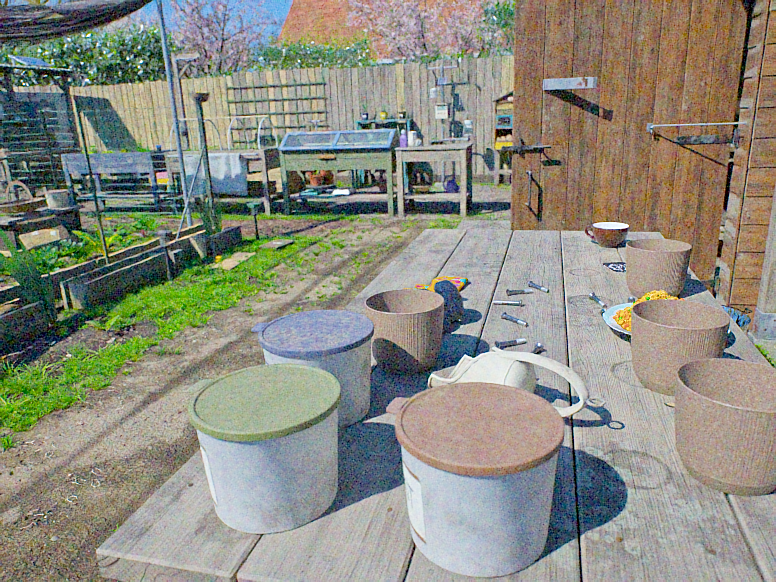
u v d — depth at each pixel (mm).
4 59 11677
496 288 1342
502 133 9016
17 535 1762
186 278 4459
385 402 832
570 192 2981
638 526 570
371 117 9532
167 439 2262
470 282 1389
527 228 3014
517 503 490
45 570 1621
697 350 778
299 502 577
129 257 4454
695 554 532
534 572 519
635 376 882
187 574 544
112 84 11244
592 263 1514
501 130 9007
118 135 10805
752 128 2742
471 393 593
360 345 743
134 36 10717
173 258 4591
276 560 544
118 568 565
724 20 2809
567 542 553
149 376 2821
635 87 2860
